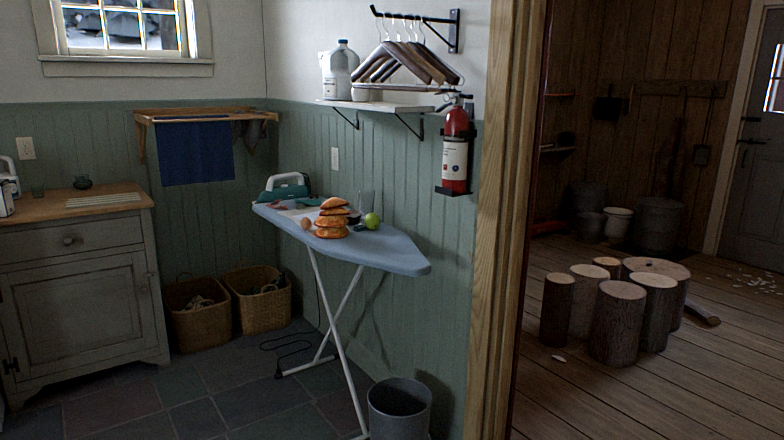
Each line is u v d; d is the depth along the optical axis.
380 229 2.026
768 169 3.898
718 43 4.043
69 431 2.115
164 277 3.039
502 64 1.491
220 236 3.178
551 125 4.766
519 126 1.531
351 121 2.311
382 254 1.741
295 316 3.172
